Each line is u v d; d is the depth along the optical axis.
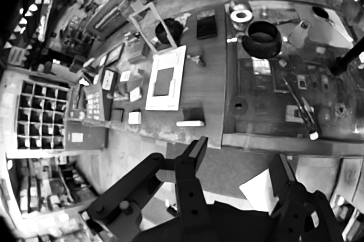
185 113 0.358
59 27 2.410
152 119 0.413
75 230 1.271
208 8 0.353
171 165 0.079
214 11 0.331
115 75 0.540
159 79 0.400
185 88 0.365
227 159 1.154
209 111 0.327
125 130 0.479
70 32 2.825
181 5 1.637
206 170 1.237
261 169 0.999
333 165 0.649
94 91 0.525
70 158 3.198
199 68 0.349
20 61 0.554
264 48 0.223
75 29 3.167
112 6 1.757
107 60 0.656
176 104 0.362
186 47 0.378
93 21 2.079
